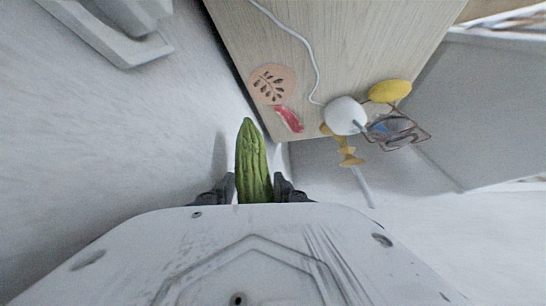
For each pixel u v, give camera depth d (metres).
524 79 0.392
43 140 0.055
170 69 0.122
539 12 0.431
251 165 0.126
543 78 0.363
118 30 0.082
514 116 0.423
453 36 0.525
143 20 0.080
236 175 0.130
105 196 0.068
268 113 0.345
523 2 0.593
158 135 0.100
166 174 0.100
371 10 0.178
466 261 0.515
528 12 0.437
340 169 0.909
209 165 0.148
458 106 0.560
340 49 0.217
